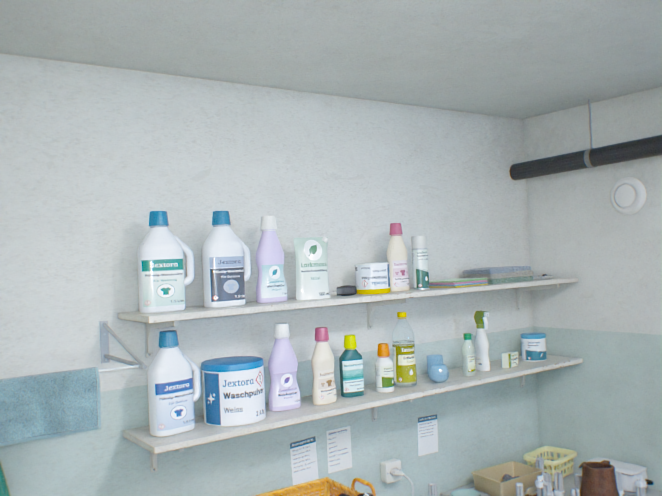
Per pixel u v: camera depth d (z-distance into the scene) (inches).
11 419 59.75
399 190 103.40
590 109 107.10
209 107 85.35
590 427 111.97
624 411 106.99
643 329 104.06
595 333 110.73
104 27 65.21
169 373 73.90
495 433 113.79
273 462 88.73
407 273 96.32
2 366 70.41
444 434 106.91
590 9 66.45
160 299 74.18
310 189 93.83
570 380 114.81
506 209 117.65
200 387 77.86
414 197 105.15
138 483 78.23
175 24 65.29
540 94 102.13
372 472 98.23
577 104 110.54
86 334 75.48
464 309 110.63
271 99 90.72
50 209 73.78
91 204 76.36
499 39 74.58
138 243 79.34
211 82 85.65
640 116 103.46
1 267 70.72
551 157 112.07
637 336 104.88
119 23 64.33
